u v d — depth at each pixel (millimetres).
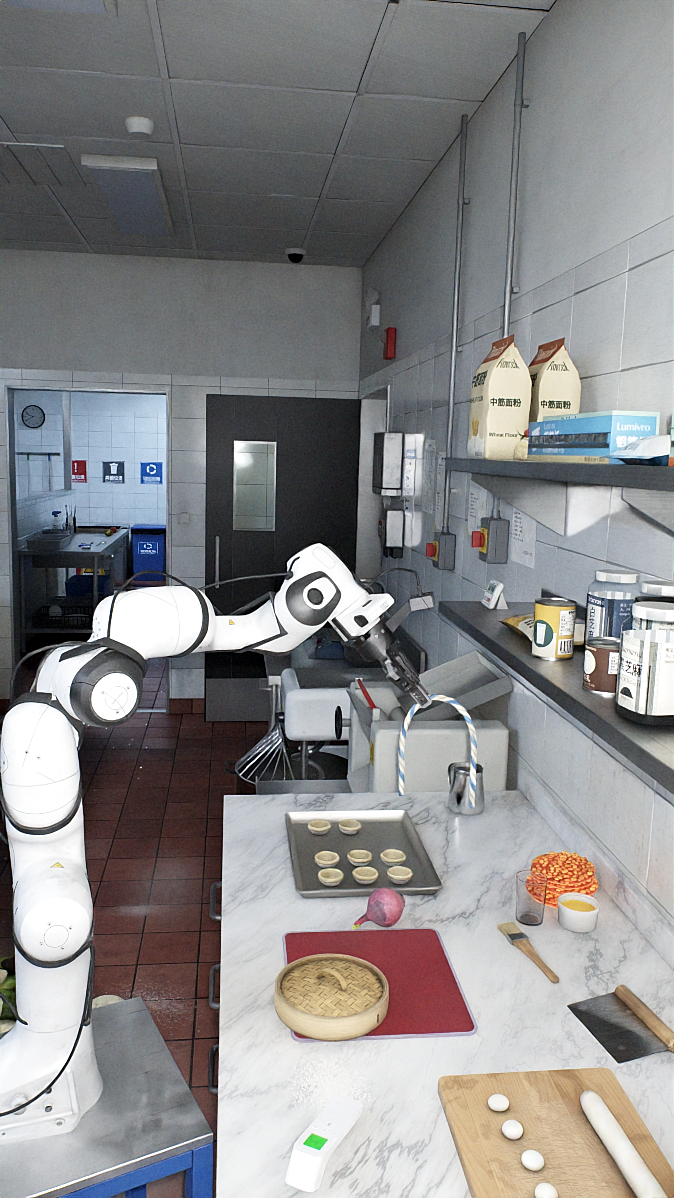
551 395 2003
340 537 5714
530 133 2495
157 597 1377
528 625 1825
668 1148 1192
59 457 12049
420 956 1625
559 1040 1407
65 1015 1350
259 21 2459
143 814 4341
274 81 2856
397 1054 1364
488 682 2725
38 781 1282
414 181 3862
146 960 3108
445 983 1544
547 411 2006
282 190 4052
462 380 3202
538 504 2185
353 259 5451
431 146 3415
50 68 2830
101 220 4679
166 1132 1342
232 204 4303
